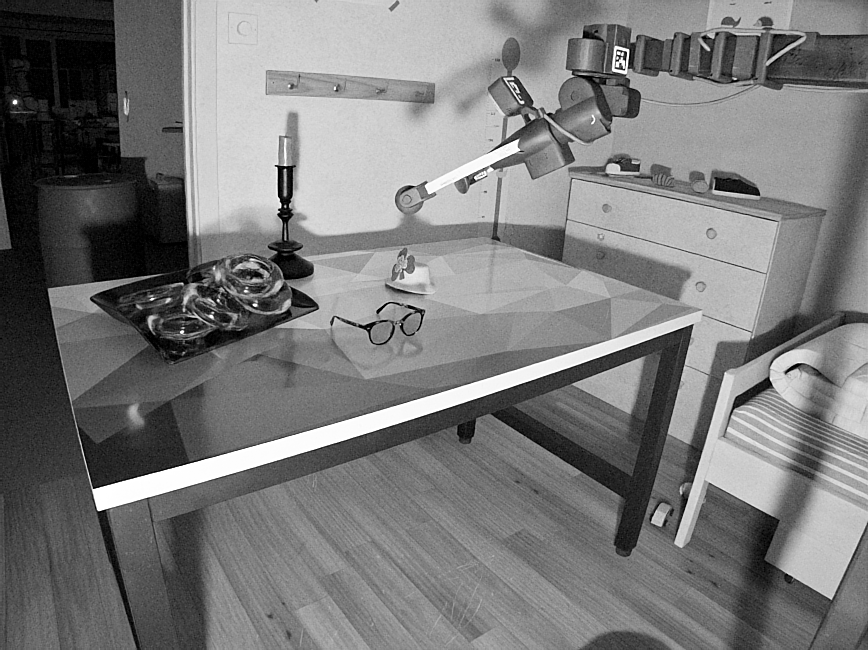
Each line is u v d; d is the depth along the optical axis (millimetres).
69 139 11316
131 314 971
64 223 2321
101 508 554
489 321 1102
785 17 1889
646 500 1429
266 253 1751
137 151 4219
